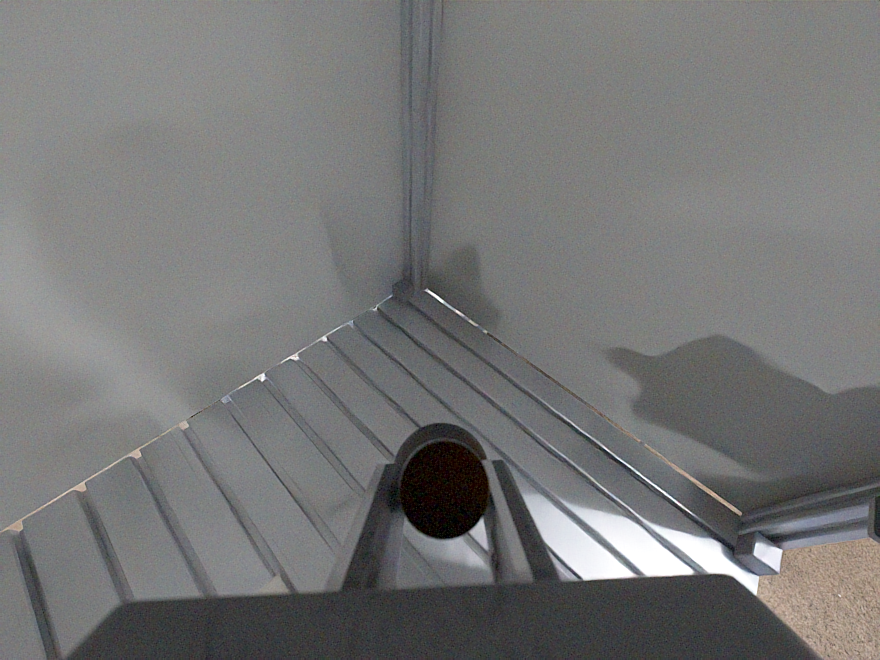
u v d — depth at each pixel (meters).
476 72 0.326
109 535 0.319
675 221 0.280
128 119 0.223
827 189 0.213
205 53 0.233
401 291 0.546
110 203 0.240
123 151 0.230
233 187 0.295
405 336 0.519
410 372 0.481
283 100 0.285
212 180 0.280
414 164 0.410
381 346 0.505
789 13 0.188
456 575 0.326
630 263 0.324
